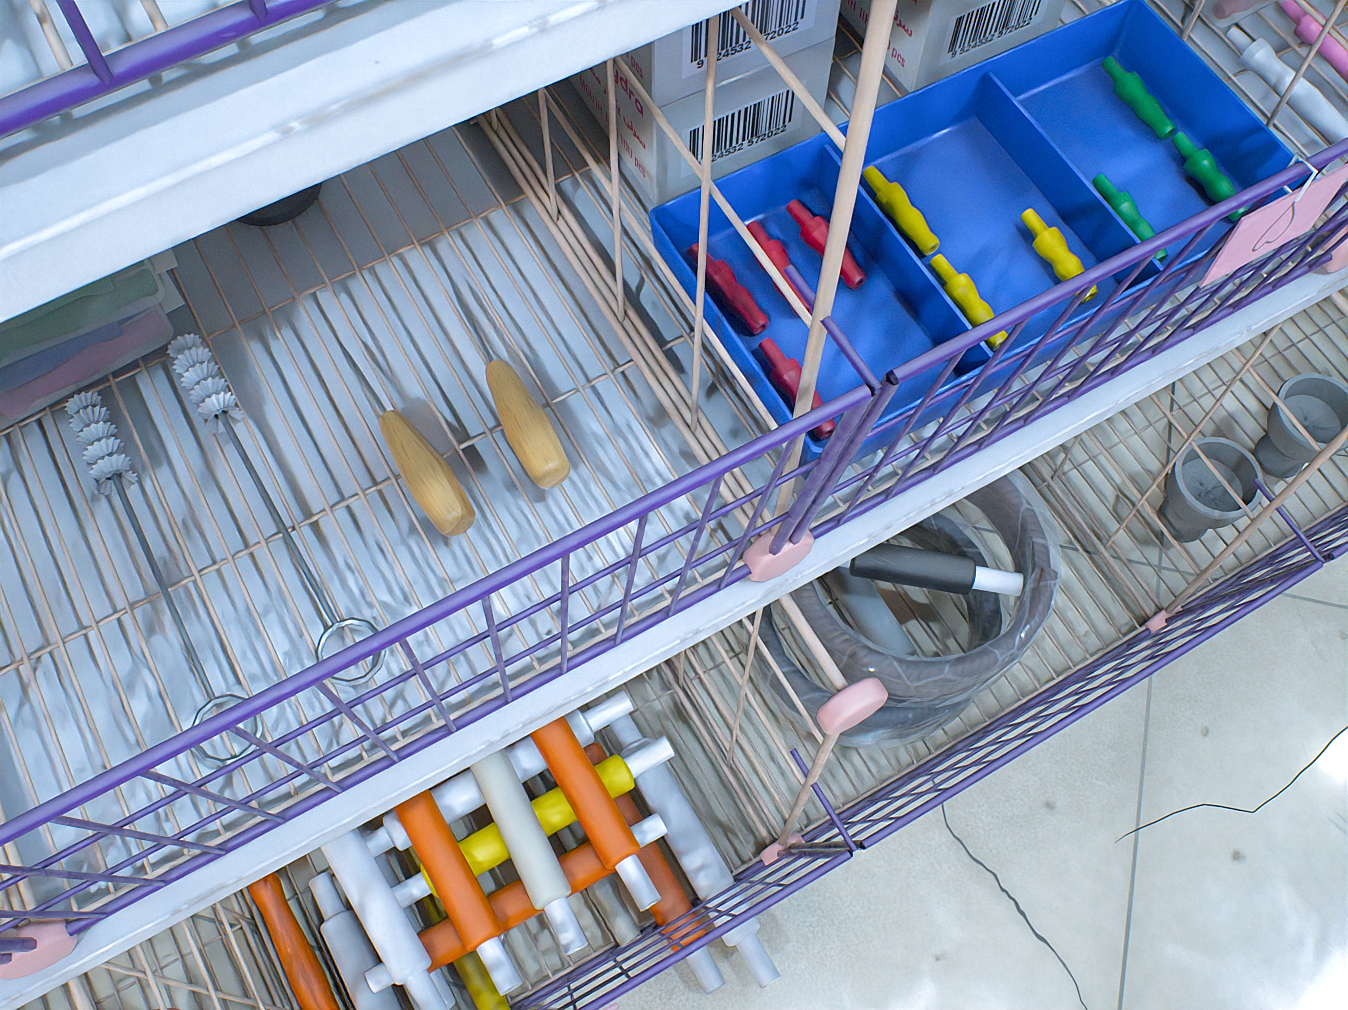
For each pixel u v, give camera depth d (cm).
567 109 68.6
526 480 61.0
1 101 19.4
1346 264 66.4
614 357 63.9
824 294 39.7
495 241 66.8
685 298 53.4
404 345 64.1
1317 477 108.2
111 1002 89.6
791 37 60.0
